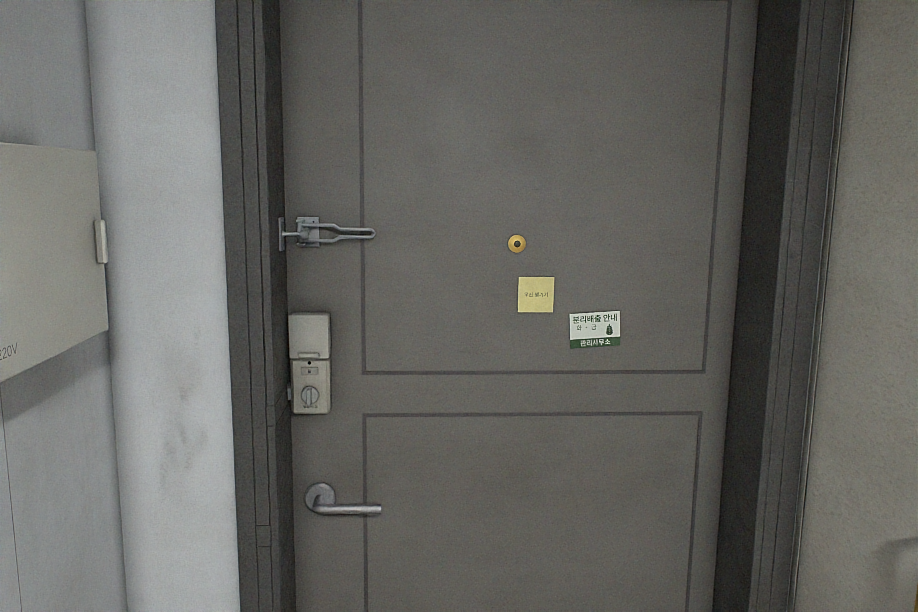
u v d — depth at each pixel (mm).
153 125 1203
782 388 1328
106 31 1175
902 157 1085
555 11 1351
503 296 1436
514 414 1477
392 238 1405
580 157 1399
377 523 1502
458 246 1415
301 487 1480
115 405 1279
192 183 1222
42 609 1036
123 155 1209
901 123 1088
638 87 1382
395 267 1415
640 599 1564
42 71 1033
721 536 1525
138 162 1212
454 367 1455
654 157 1406
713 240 1438
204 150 1214
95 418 1207
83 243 977
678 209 1426
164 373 1274
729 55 1381
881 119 1134
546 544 1531
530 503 1513
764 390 1339
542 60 1364
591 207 1416
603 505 1523
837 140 1252
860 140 1188
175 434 1294
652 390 1486
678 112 1394
